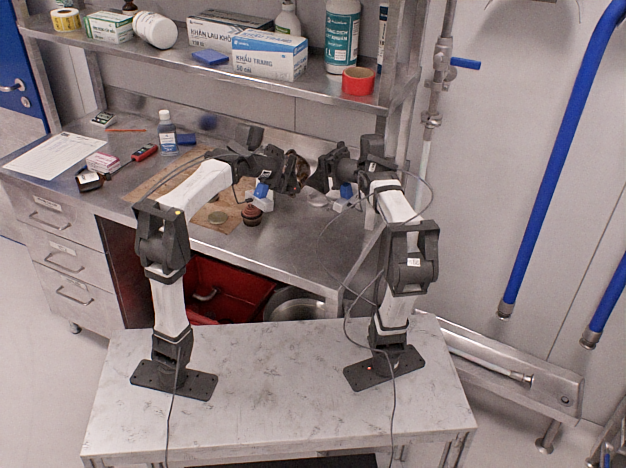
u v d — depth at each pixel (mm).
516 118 1541
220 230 1604
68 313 2265
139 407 1213
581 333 1835
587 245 1653
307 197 1733
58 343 2397
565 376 1947
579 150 1511
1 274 2746
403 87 1437
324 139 1869
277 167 1310
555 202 1624
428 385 1277
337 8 1442
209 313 2273
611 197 1542
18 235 2885
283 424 1187
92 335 2438
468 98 1571
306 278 1447
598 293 1725
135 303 2127
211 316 2260
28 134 2349
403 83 1509
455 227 1831
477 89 1546
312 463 1713
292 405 1226
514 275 1689
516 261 1665
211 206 1702
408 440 1203
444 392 1263
